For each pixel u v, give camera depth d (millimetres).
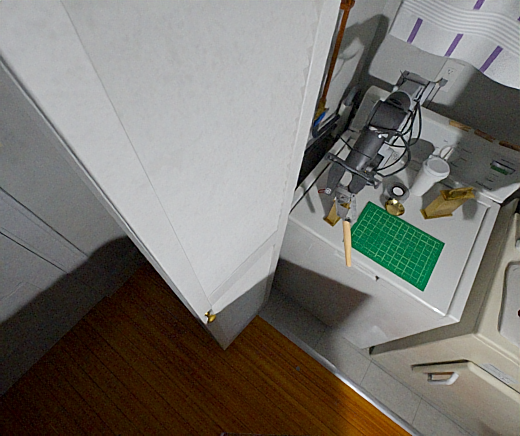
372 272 961
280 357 1635
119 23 201
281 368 1607
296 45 369
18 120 875
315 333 1707
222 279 763
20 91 201
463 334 924
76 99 200
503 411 1036
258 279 1139
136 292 1795
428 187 1052
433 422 1504
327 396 1547
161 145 304
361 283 1086
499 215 1205
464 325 950
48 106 190
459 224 1053
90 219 1331
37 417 1458
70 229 1267
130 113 249
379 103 627
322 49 408
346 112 1269
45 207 1109
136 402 1504
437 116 1101
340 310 1409
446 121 1088
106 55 202
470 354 967
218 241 584
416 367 1288
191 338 1670
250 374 1587
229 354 1634
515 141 1141
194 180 376
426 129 1116
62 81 187
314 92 474
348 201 684
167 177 334
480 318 893
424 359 1215
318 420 1491
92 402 1497
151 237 376
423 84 725
